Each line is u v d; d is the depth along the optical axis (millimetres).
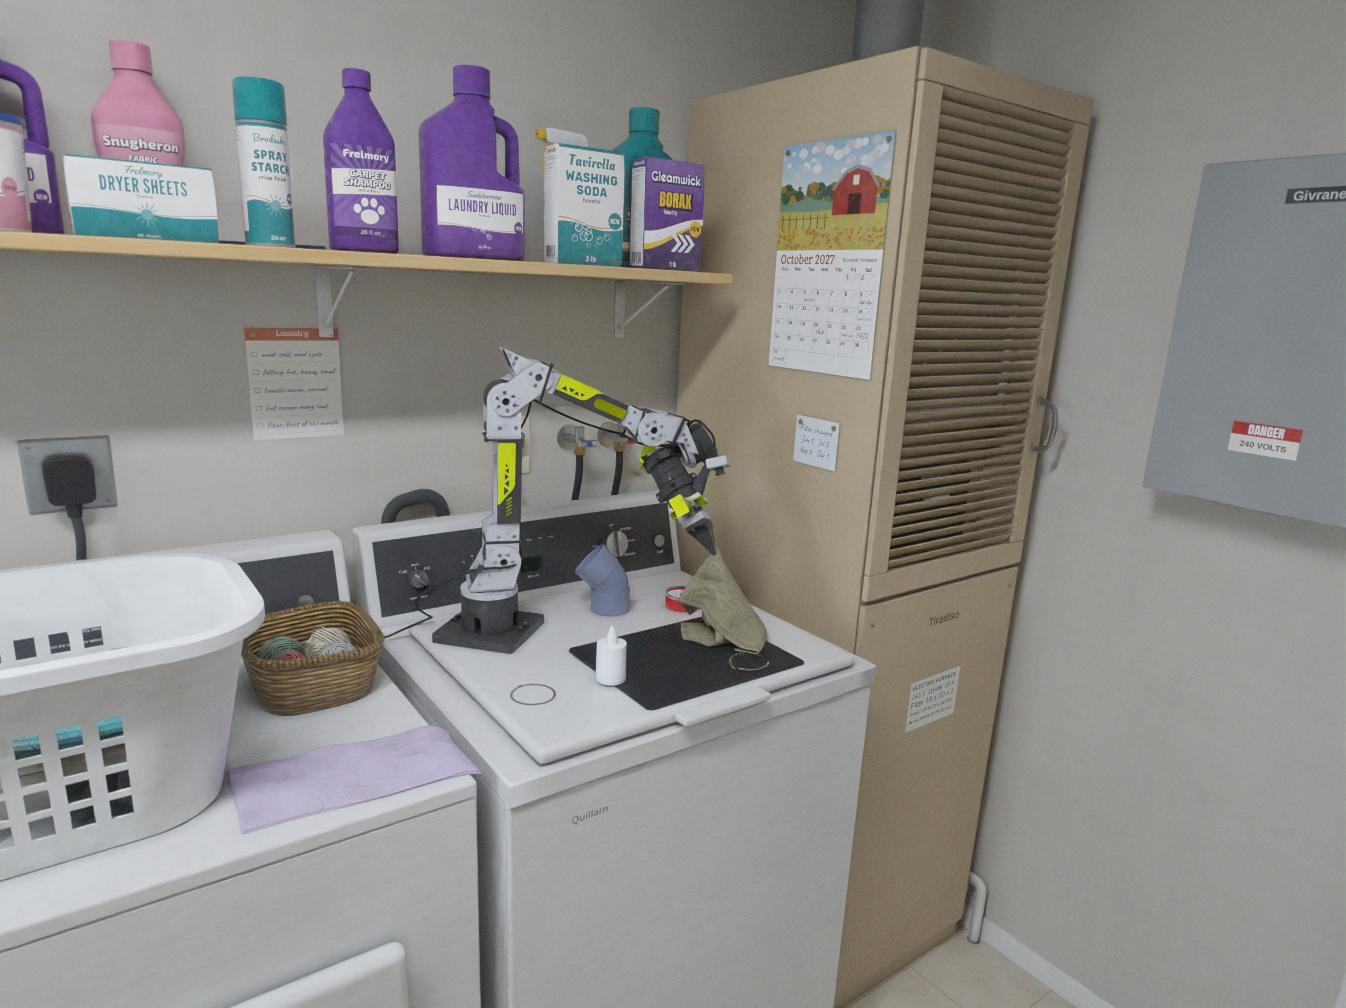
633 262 1548
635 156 1528
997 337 1594
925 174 1359
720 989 1400
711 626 1475
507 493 1341
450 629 1394
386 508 1579
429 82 1473
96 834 879
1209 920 1634
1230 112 1446
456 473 1676
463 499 1698
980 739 1900
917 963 1990
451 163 1286
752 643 1391
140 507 1369
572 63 1616
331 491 1542
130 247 1053
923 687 1713
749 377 1715
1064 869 1876
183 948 882
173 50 1253
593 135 1676
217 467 1422
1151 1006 1749
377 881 999
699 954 1346
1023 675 1902
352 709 1207
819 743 1398
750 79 1861
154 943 863
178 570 1089
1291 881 1510
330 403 1503
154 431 1356
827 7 1937
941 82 1331
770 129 1583
